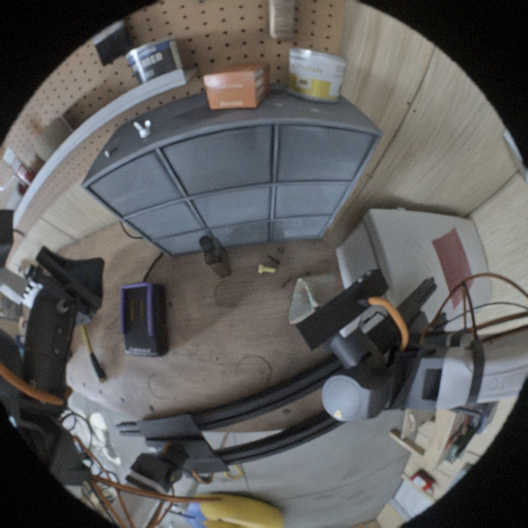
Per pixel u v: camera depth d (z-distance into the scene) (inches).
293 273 15.37
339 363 11.68
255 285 15.22
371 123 4.97
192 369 13.42
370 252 20.41
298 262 15.62
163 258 16.29
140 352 12.03
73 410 35.15
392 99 6.18
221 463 9.11
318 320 6.63
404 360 5.62
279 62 4.95
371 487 22.81
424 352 4.58
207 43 3.08
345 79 5.90
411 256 16.94
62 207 11.05
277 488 30.07
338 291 14.77
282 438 10.31
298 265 15.55
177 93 6.14
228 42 3.27
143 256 16.49
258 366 13.40
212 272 15.68
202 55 3.88
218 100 4.71
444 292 15.32
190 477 31.25
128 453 32.54
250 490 29.96
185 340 14.13
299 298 14.43
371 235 19.55
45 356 2.04
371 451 32.18
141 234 10.99
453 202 18.39
